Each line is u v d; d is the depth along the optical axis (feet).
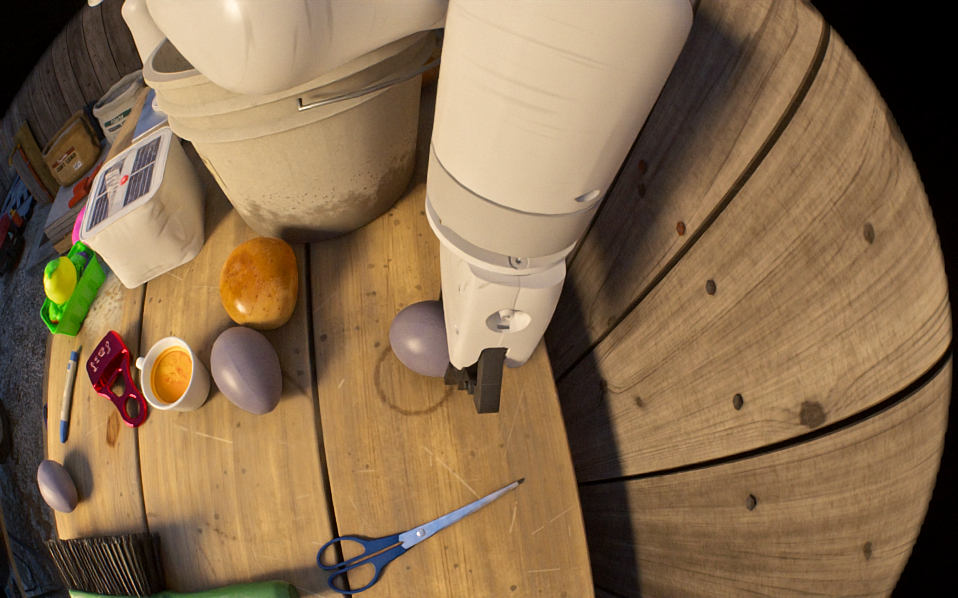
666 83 0.663
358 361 1.205
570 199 0.455
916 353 0.195
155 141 1.045
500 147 0.397
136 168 1.005
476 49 0.309
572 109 0.326
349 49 0.326
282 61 0.282
